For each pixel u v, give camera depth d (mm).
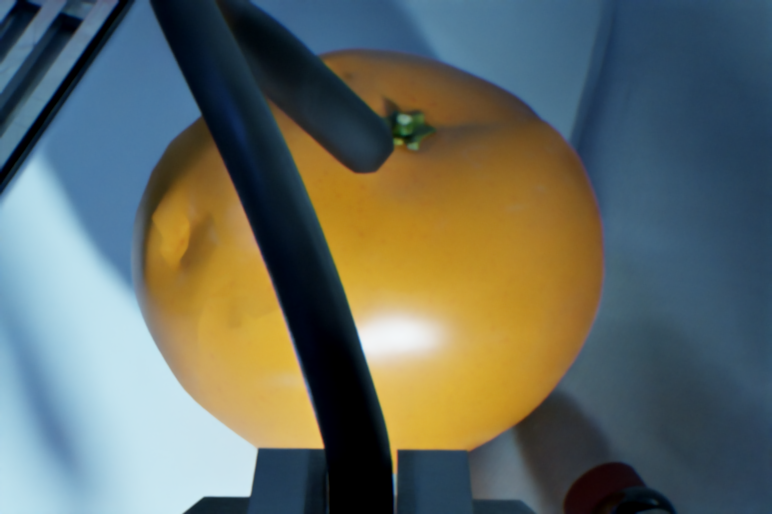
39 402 320
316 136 258
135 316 327
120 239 335
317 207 270
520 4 353
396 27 353
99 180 342
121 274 331
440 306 267
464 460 181
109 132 348
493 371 273
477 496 300
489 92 288
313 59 249
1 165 347
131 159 344
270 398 276
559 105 340
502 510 180
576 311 282
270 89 248
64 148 347
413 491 174
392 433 277
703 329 312
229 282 273
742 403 304
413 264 267
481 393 275
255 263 271
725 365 308
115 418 317
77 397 320
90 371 322
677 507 296
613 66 341
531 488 300
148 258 286
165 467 311
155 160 343
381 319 267
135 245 294
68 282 332
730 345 309
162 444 314
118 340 325
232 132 180
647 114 335
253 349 273
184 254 281
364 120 258
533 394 282
